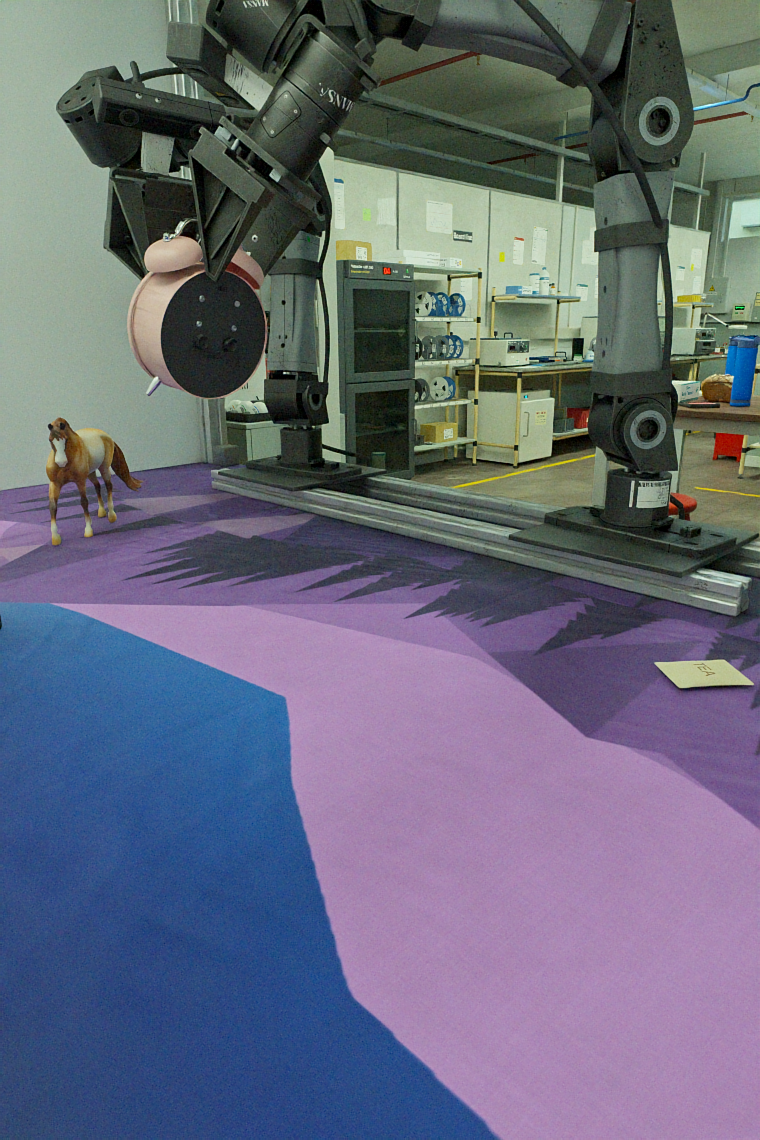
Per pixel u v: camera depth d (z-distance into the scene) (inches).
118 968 11.84
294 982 11.56
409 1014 11.00
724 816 15.40
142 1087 9.97
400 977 11.63
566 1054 10.37
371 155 301.49
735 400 110.06
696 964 11.82
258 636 24.74
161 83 50.13
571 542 30.08
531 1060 10.29
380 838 14.83
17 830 15.16
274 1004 11.18
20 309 46.90
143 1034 10.72
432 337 213.23
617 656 22.98
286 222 27.90
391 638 24.48
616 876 13.74
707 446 266.12
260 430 102.39
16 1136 9.38
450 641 24.20
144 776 16.97
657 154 25.52
